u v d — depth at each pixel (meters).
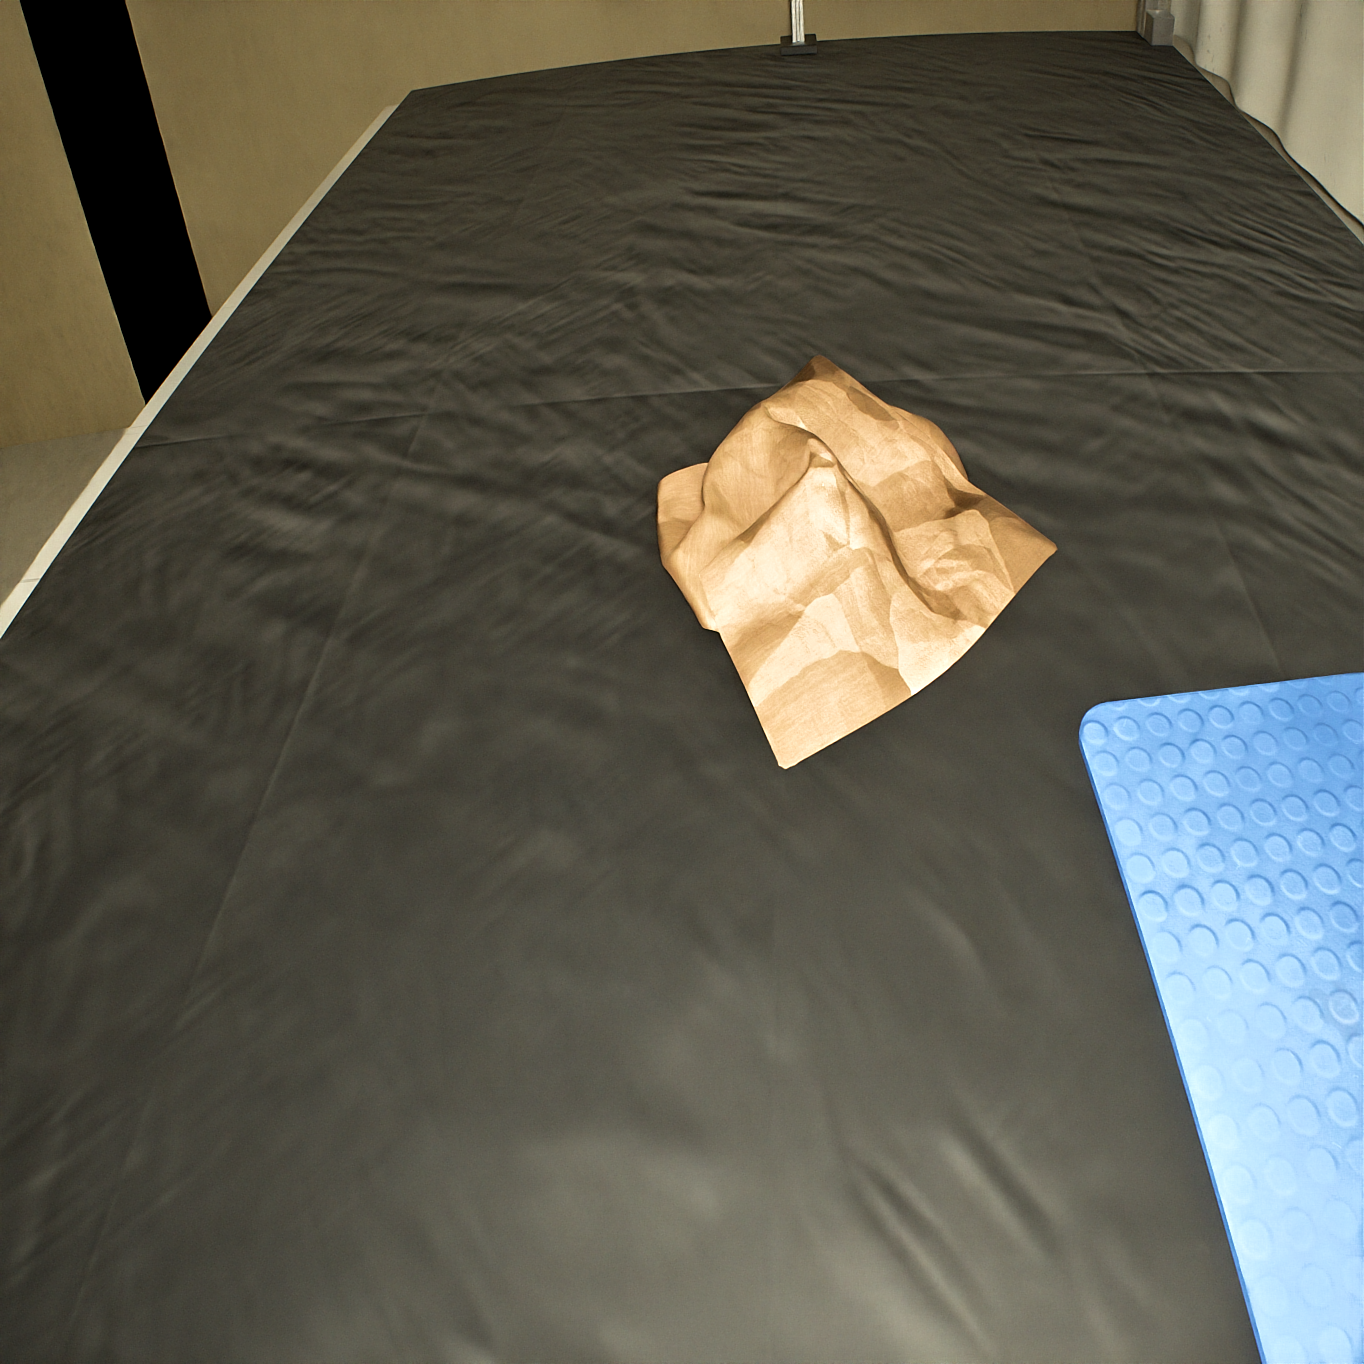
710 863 0.535
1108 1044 0.441
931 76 1.390
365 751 0.617
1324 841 0.488
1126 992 0.456
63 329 2.565
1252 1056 0.421
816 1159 0.425
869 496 0.699
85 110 2.251
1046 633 0.620
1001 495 0.718
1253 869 0.484
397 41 2.163
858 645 0.596
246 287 1.160
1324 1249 0.362
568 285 1.028
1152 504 0.694
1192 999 0.444
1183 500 0.693
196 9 2.128
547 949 0.511
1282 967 0.447
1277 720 0.546
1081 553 0.667
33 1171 0.447
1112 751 0.547
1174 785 0.526
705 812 0.558
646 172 1.226
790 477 0.665
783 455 0.667
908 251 1.000
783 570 0.624
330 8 2.127
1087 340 0.853
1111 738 0.553
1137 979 0.460
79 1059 0.488
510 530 0.753
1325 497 0.680
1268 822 0.502
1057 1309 0.371
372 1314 0.397
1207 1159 0.397
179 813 0.599
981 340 0.868
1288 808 0.505
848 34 2.108
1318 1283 0.354
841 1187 0.416
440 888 0.543
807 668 0.591
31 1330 0.396
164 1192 0.438
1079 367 0.824
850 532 0.621
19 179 2.343
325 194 1.339
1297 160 1.099
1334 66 1.001
